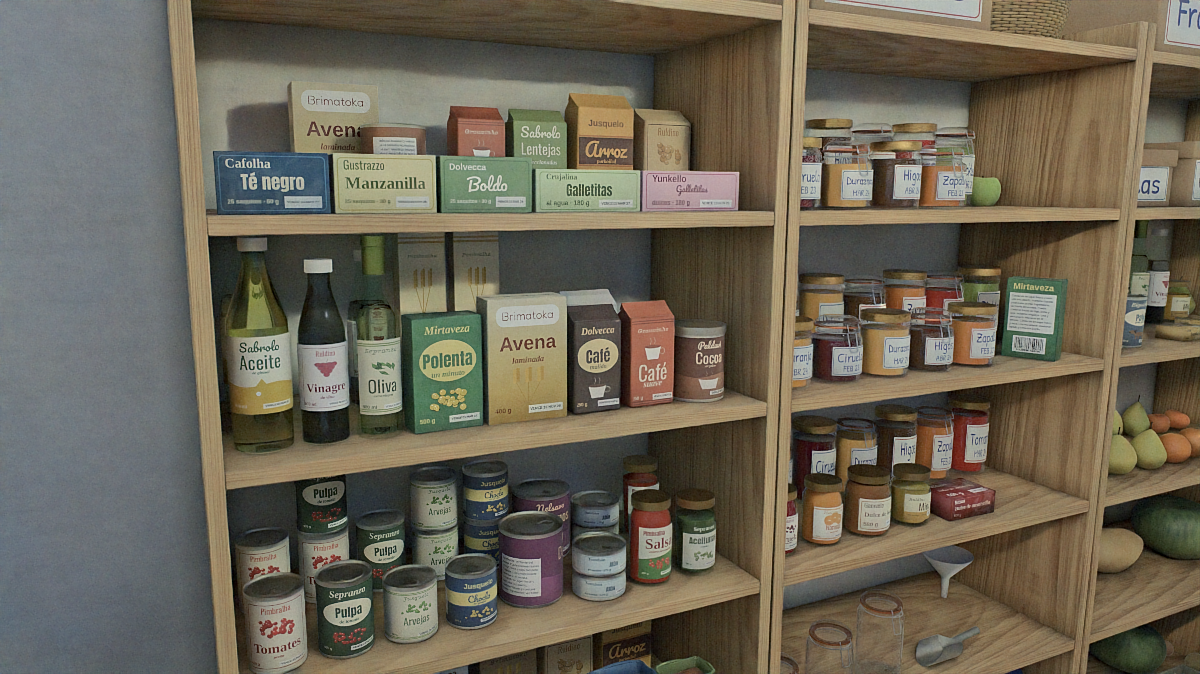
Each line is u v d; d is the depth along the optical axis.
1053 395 1.812
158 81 1.240
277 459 1.051
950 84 1.923
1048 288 1.666
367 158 1.071
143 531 1.322
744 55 1.333
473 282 1.355
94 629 1.313
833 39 1.398
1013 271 1.879
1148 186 1.820
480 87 1.450
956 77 1.856
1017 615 1.910
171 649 1.367
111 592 1.315
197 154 0.935
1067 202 1.754
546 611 1.286
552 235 1.550
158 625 1.353
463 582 1.219
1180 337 1.915
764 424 1.352
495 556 1.423
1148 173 1.814
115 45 1.210
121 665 1.338
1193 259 2.324
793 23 1.253
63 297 1.228
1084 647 1.822
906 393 1.474
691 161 1.491
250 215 0.996
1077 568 1.790
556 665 1.517
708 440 1.503
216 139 1.285
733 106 1.368
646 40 1.415
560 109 1.520
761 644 1.411
